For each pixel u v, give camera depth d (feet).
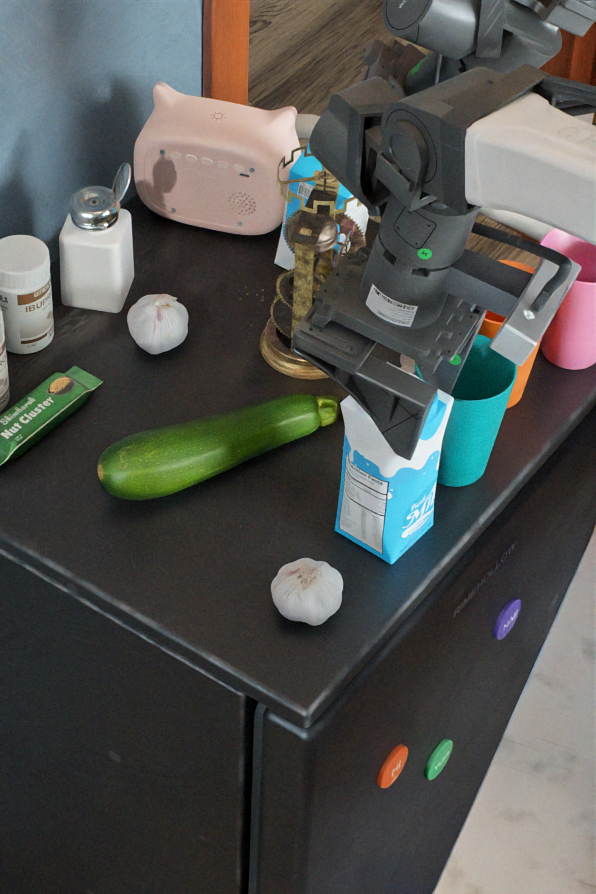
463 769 5.907
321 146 4.334
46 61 5.405
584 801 4.390
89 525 4.978
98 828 5.605
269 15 11.498
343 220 5.143
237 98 6.260
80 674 5.128
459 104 3.919
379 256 4.319
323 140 4.324
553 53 4.559
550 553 5.633
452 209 4.174
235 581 4.864
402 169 4.048
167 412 5.260
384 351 5.443
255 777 4.970
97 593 4.838
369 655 4.759
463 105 3.914
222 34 6.010
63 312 5.520
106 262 5.394
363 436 4.661
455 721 5.596
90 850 5.725
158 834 5.403
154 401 5.287
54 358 5.392
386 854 5.629
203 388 5.326
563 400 5.329
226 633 4.752
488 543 5.110
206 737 4.929
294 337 4.416
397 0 4.473
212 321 5.509
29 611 5.093
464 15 4.418
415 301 4.342
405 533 4.851
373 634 4.761
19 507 5.014
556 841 4.316
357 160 4.208
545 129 3.803
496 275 4.297
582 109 4.197
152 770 5.203
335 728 4.751
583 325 5.260
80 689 5.176
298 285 5.171
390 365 4.433
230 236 5.763
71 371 5.315
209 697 4.806
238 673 4.674
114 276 5.427
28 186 5.606
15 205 5.595
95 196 5.380
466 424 4.888
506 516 5.156
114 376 5.349
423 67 4.705
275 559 4.917
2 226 5.588
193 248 5.722
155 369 5.372
